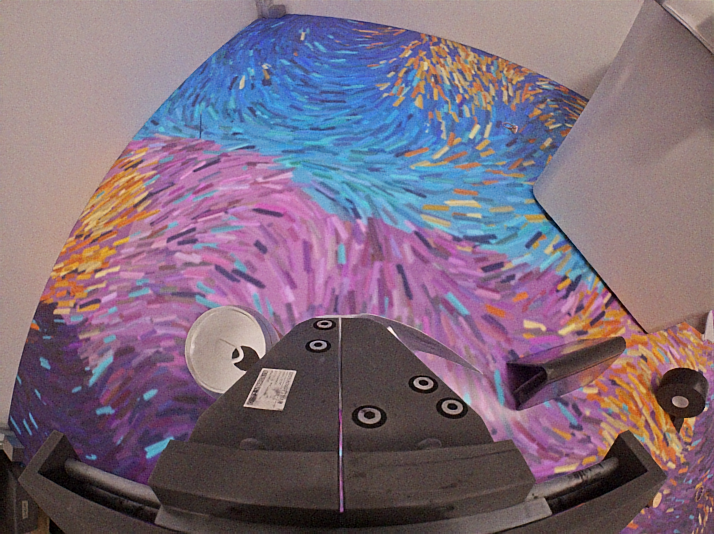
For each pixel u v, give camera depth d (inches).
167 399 10.86
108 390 10.70
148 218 13.69
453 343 12.13
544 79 19.43
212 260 13.01
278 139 15.49
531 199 14.78
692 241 7.44
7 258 9.02
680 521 7.85
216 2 15.93
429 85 17.64
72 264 12.68
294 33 19.93
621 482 1.97
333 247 13.38
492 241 13.78
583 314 12.68
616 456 2.17
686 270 8.27
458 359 8.78
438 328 12.32
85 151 12.46
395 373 3.56
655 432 10.43
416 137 15.81
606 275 12.64
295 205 14.05
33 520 21.22
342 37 19.68
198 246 13.22
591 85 17.99
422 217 14.05
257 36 19.87
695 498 8.19
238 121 16.01
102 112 12.45
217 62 18.51
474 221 14.10
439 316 12.49
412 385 3.34
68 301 11.97
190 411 10.77
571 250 13.84
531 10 14.98
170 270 12.78
